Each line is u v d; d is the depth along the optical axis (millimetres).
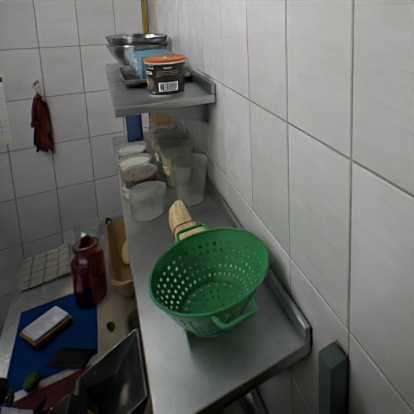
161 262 733
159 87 1038
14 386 1072
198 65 1244
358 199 505
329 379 543
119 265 1539
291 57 642
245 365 621
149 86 1051
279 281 768
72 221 2191
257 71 786
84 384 815
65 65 2069
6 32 1903
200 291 766
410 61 398
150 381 595
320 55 558
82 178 2192
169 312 603
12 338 1229
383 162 452
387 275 464
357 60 479
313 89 585
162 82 1036
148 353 643
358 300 526
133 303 1372
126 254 1569
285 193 714
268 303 750
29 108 2000
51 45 2020
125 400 766
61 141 2106
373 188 474
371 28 450
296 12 612
